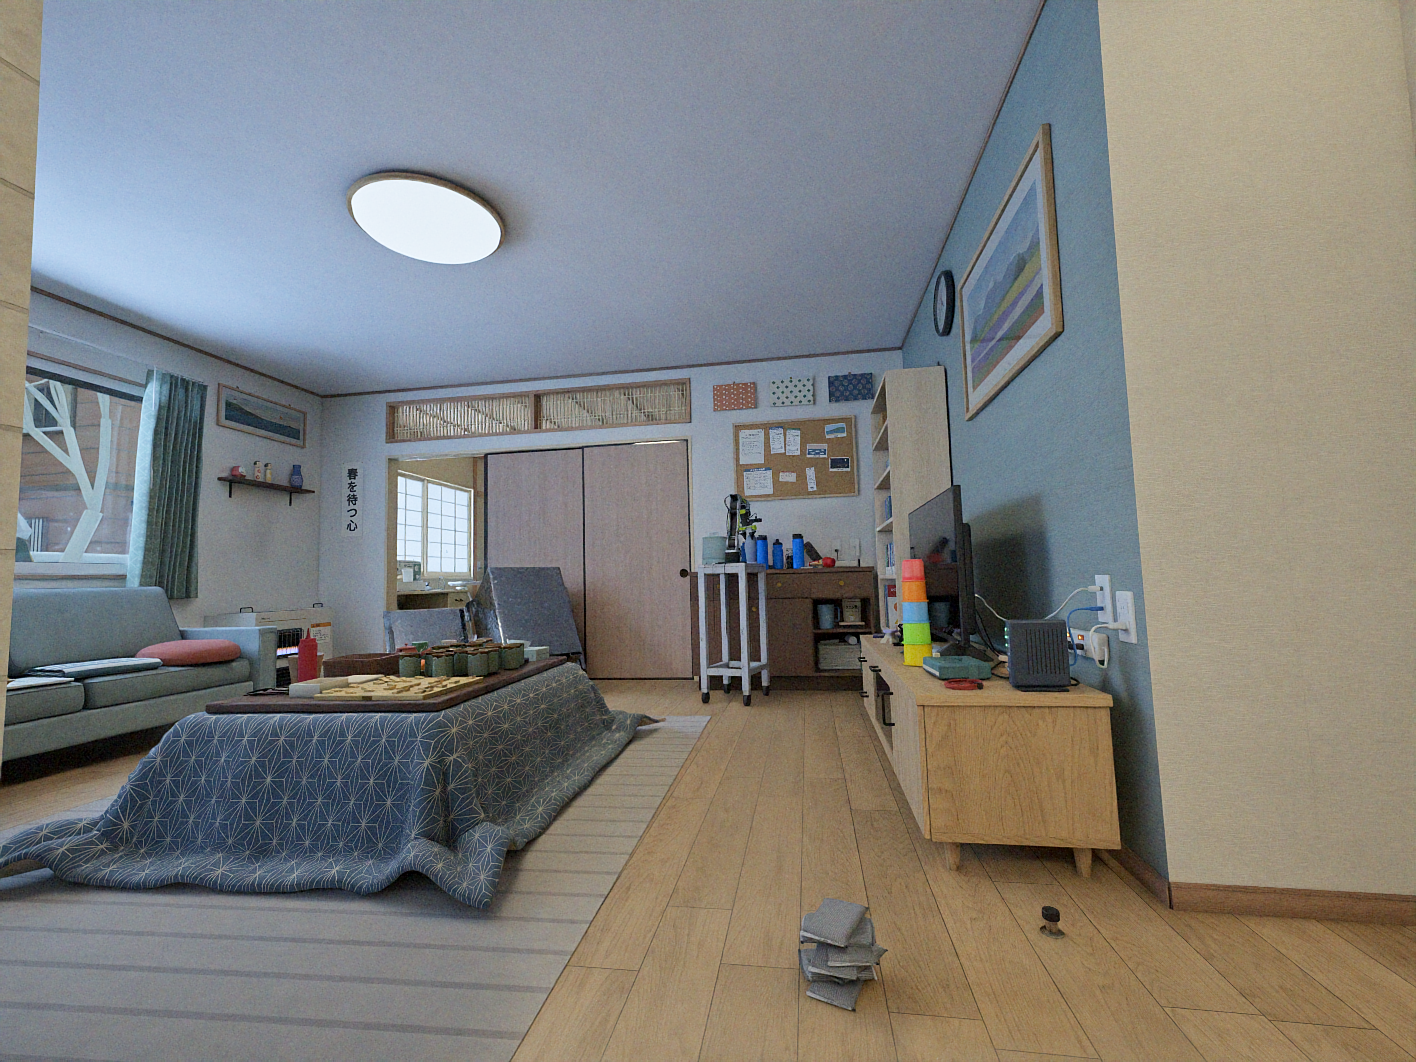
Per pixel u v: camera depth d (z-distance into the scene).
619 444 4.754
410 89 2.049
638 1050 0.962
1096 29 1.496
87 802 2.226
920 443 3.110
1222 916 1.292
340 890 1.498
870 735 2.818
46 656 2.850
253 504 4.509
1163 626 1.365
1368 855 1.275
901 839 1.699
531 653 2.649
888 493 3.877
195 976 1.182
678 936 1.264
